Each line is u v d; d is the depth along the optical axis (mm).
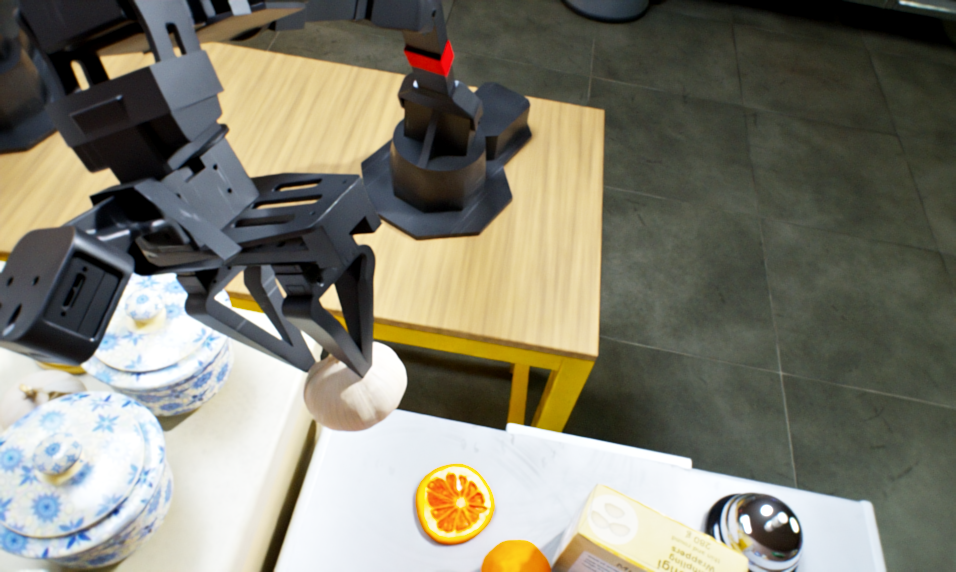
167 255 303
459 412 1624
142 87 251
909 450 1689
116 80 250
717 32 2819
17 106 890
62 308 236
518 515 611
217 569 483
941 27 3048
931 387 1815
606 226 2056
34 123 910
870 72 2755
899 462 1665
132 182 272
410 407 1618
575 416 1650
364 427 375
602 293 1894
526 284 841
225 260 264
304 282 299
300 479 673
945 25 3064
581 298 837
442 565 578
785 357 1825
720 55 2713
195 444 538
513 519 608
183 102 262
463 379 1680
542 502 621
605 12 2733
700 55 2697
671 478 648
